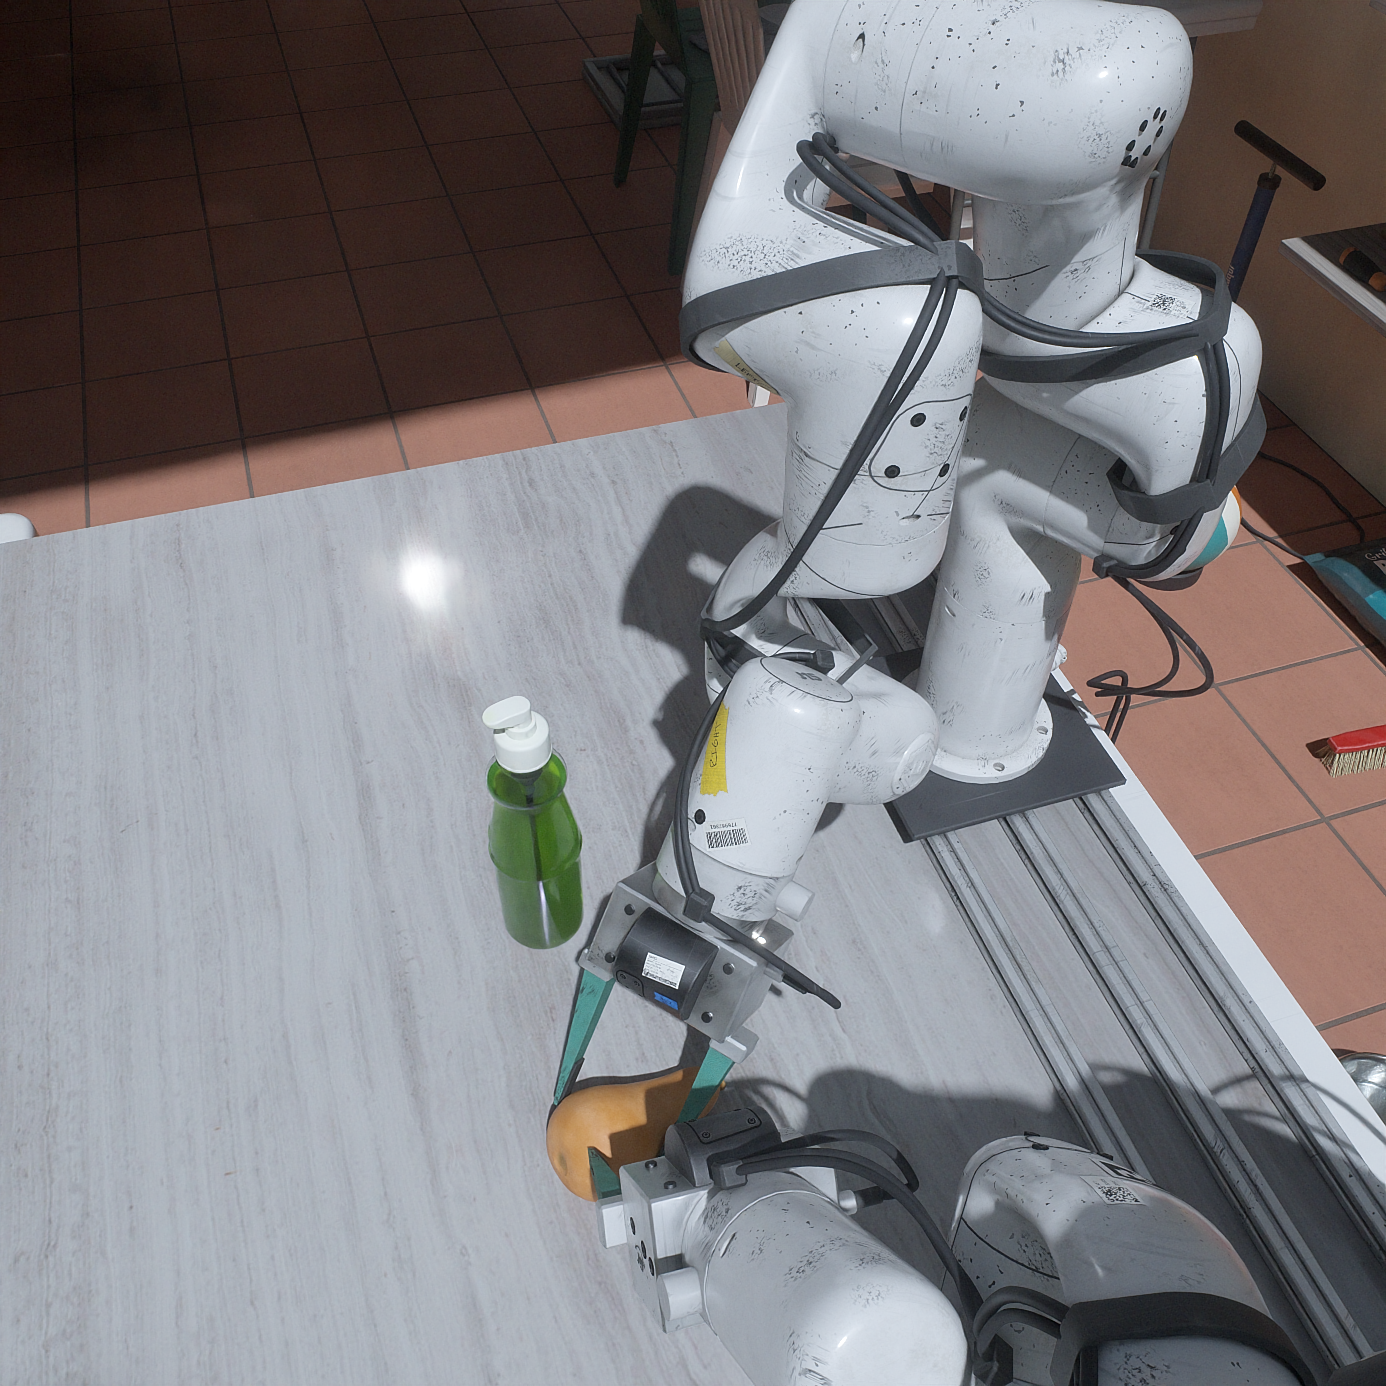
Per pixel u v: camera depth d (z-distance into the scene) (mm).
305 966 902
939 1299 478
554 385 2779
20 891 939
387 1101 837
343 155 3486
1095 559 790
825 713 675
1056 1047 849
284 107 3676
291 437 2637
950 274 542
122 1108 830
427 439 2641
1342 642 2293
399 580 1170
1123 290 687
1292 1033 885
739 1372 732
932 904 947
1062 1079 837
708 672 771
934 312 542
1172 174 2928
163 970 898
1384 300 2117
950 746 990
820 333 559
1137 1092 851
